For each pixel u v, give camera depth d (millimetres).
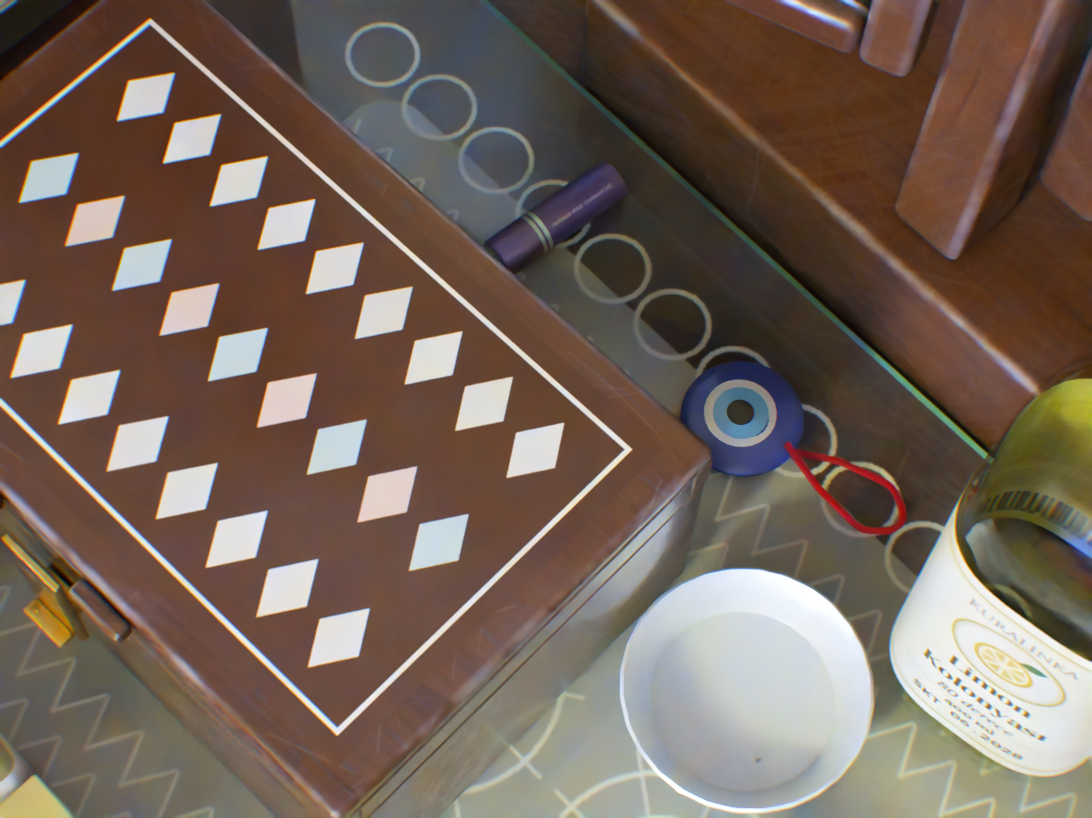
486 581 616
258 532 620
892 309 729
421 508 623
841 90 732
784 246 759
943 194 682
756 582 708
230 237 653
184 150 663
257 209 656
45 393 634
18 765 668
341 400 635
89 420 631
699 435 736
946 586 615
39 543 643
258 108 669
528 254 752
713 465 734
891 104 730
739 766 698
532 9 808
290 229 654
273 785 634
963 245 699
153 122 666
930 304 708
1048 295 706
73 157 662
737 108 729
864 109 730
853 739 689
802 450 738
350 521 621
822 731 702
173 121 667
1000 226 715
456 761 654
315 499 624
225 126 666
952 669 648
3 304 644
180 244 652
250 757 628
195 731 688
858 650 697
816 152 723
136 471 626
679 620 710
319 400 635
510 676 632
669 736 701
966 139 651
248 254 651
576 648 675
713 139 745
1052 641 587
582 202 757
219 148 664
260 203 657
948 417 752
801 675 709
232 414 633
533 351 642
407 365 639
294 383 636
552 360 641
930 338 723
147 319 643
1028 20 588
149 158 662
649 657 705
